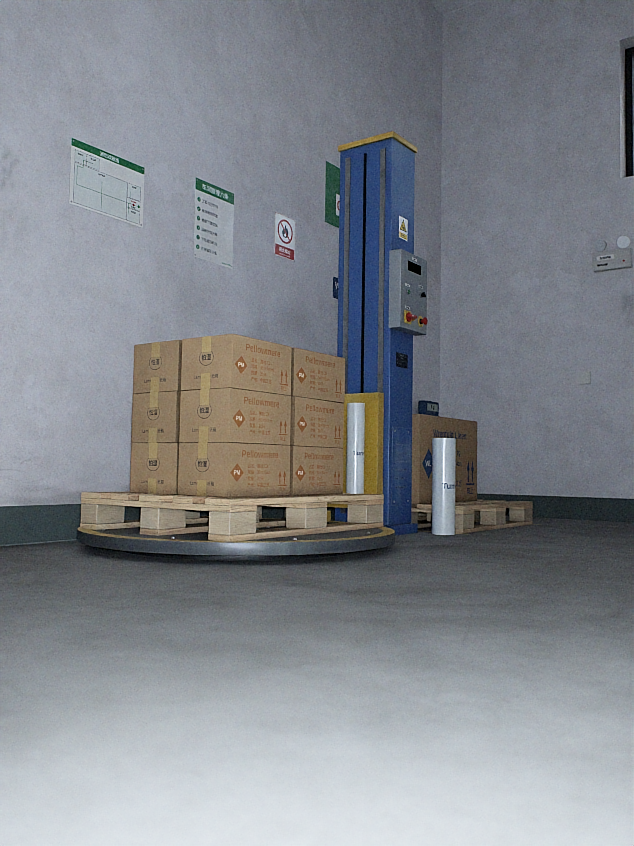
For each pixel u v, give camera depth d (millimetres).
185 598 1988
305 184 4874
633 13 5555
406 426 4139
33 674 1248
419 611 1858
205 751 923
